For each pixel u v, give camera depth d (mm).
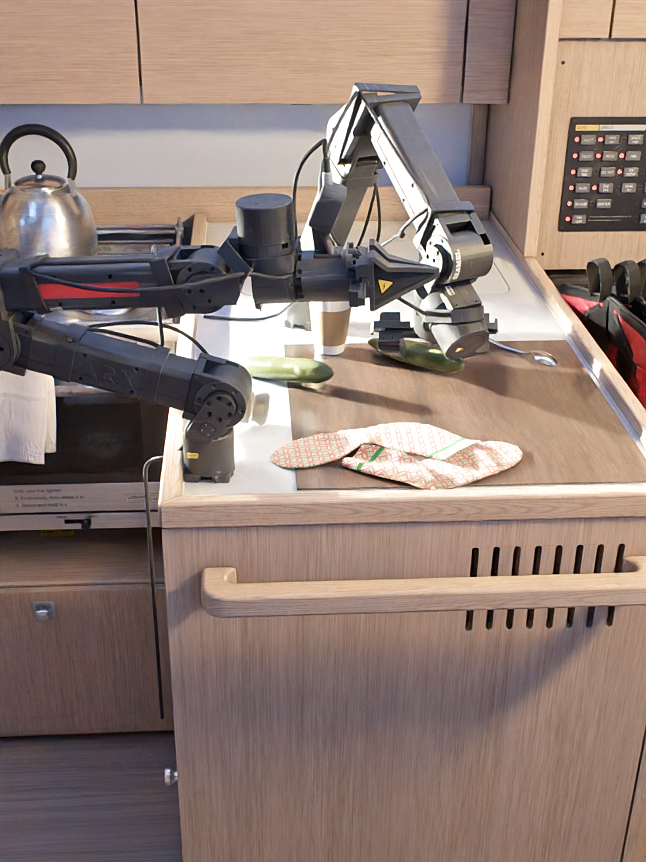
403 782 1465
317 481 1327
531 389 1563
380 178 2355
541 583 1266
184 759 1422
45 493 2002
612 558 1322
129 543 2177
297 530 1276
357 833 1502
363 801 1476
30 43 2020
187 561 1285
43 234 1983
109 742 2214
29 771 2142
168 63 2052
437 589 1254
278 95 2091
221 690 1375
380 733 1424
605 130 1954
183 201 2247
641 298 1716
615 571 1377
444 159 2345
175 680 1363
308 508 1260
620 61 1904
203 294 1209
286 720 1404
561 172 1986
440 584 1262
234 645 1345
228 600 1238
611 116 1946
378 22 2043
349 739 1425
